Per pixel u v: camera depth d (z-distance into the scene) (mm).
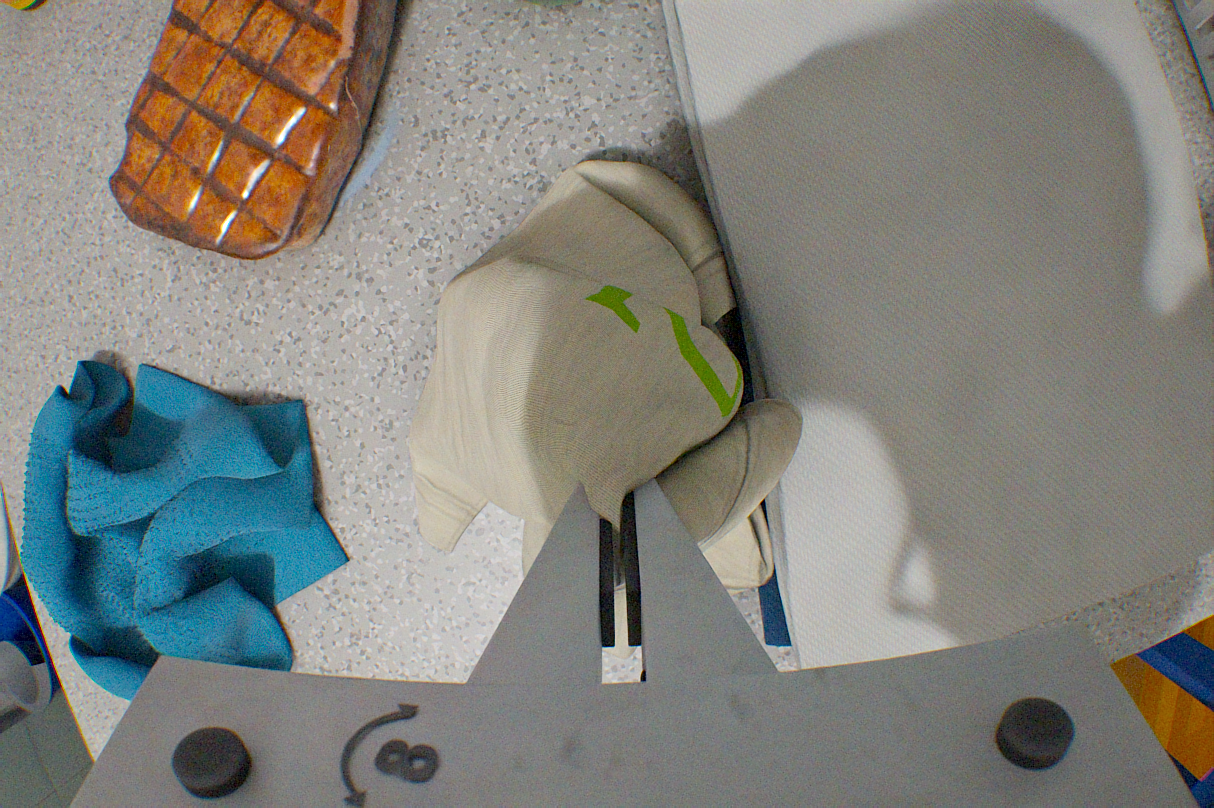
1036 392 233
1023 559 236
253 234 270
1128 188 222
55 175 313
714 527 162
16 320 322
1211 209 259
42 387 323
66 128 310
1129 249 223
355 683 50
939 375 236
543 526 194
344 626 314
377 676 314
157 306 311
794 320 240
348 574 311
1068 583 235
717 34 236
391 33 285
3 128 315
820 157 235
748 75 235
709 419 155
